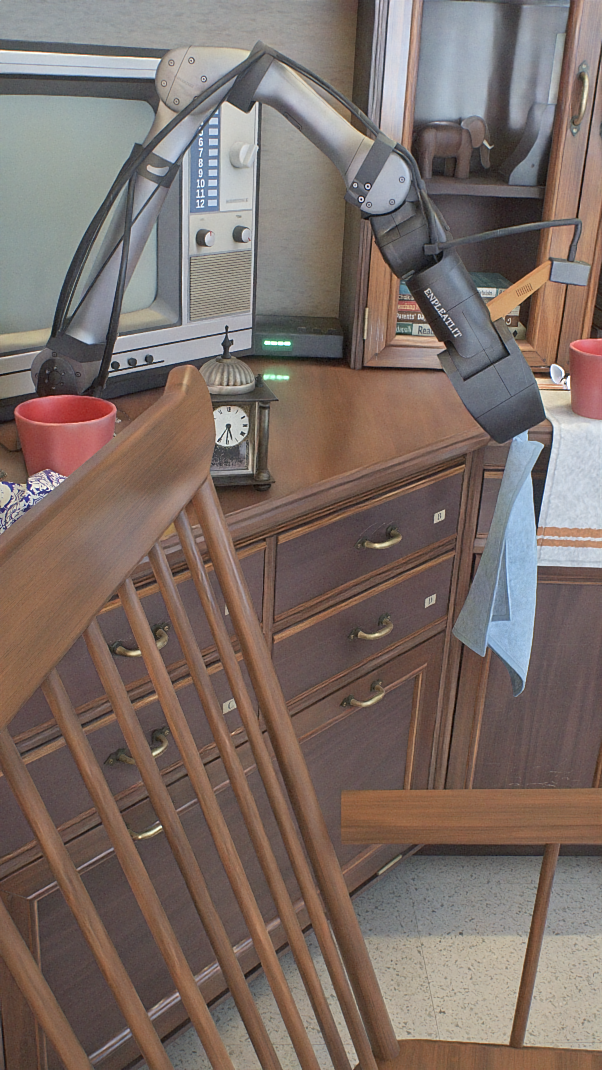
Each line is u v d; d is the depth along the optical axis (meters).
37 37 1.762
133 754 0.711
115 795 1.201
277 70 1.115
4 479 1.218
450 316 1.173
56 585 0.626
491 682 1.725
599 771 1.798
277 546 1.284
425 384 1.677
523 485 1.223
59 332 1.214
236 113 1.495
